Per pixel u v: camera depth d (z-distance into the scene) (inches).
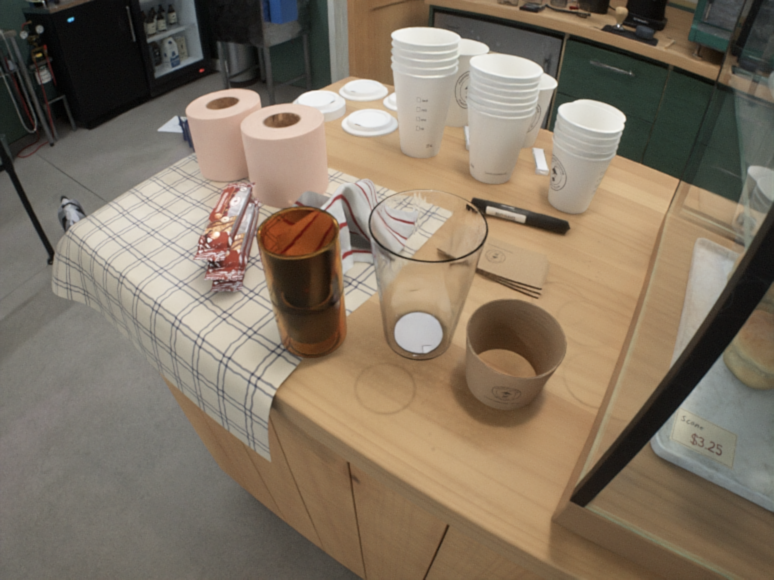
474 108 22.35
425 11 78.50
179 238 21.59
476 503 12.86
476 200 22.85
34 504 43.14
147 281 19.23
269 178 22.10
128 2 104.44
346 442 14.37
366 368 16.41
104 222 22.38
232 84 129.64
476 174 25.24
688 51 53.93
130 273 19.59
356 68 70.41
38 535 40.66
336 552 35.60
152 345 19.27
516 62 22.75
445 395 15.62
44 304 66.38
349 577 40.87
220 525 44.12
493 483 13.31
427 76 22.93
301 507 30.95
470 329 15.31
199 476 48.02
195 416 34.10
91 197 88.93
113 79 112.45
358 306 18.49
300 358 16.64
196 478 47.82
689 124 56.21
